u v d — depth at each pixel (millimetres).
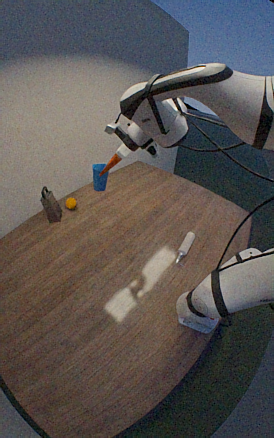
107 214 933
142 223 879
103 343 430
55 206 844
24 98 502
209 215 932
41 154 817
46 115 680
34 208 982
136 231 835
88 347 412
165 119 250
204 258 700
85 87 731
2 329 384
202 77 108
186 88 138
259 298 170
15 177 747
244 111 105
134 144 403
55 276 626
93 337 445
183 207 986
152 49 777
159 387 292
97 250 743
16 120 553
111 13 307
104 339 442
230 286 221
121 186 1162
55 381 280
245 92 88
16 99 470
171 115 247
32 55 332
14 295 523
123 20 401
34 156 784
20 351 338
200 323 437
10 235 791
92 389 281
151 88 174
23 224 865
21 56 293
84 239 791
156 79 169
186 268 666
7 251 701
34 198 944
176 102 244
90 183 1203
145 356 393
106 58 644
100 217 913
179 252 702
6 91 391
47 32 254
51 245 754
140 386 300
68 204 923
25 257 686
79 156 1071
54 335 429
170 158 2298
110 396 264
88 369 344
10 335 377
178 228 850
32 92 513
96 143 1121
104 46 551
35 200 959
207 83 110
